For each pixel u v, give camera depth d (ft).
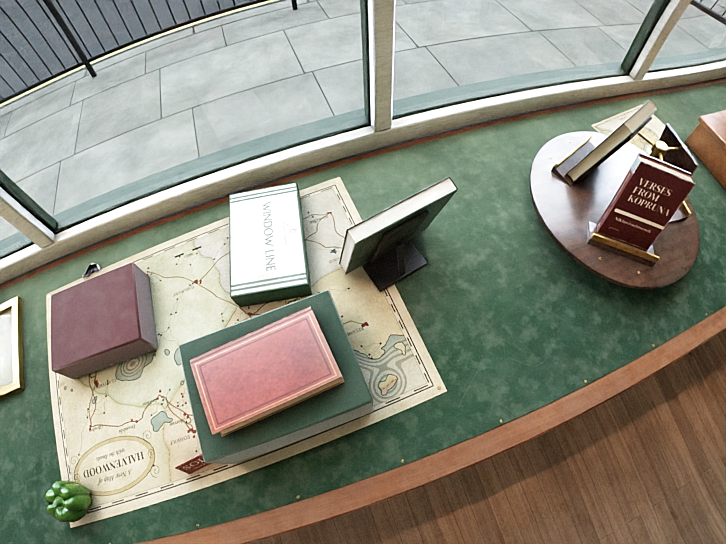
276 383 1.951
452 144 3.368
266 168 3.147
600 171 2.878
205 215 3.178
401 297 2.765
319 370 1.968
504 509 3.836
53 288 2.974
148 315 2.702
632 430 4.053
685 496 3.639
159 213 3.143
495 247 2.897
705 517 3.510
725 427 3.913
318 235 3.023
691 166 2.143
